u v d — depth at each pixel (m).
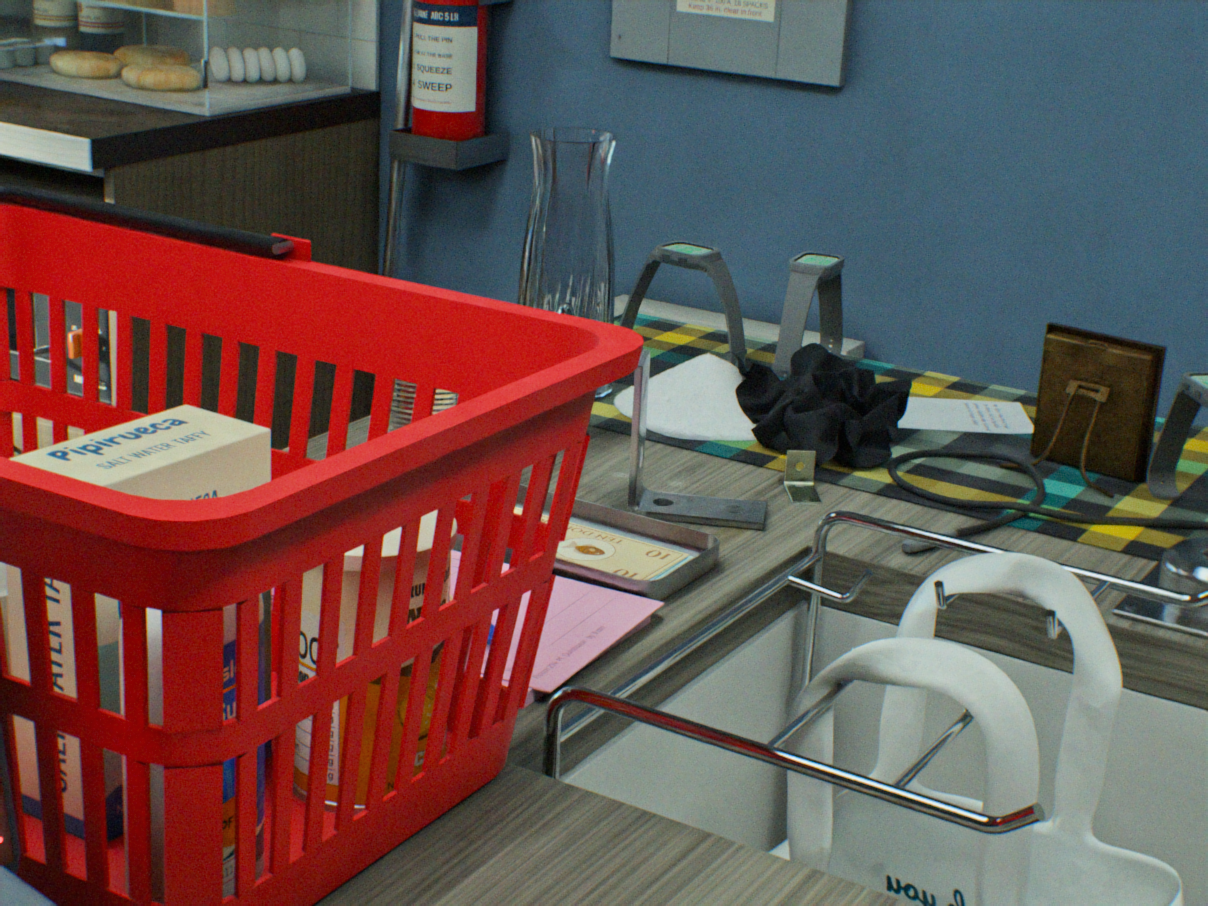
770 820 1.320
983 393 1.624
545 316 0.955
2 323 1.132
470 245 3.068
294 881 0.831
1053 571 1.097
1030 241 2.596
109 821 0.889
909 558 1.274
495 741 0.951
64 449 0.878
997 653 1.238
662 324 1.779
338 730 0.912
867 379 1.523
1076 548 1.305
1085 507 1.377
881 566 1.264
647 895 0.878
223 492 0.901
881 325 2.737
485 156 2.929
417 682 0.864
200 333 1.061
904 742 1.153
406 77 2.948
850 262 2.737
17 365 2.852
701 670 1.185
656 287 2.911
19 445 2.836
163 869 0.816
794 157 2.741
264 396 1.044
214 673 0.733
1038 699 1.230
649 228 2.892
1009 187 2.592
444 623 0.866
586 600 1.159
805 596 1.299
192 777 0.755
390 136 2.921
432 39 2.852
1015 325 2.636
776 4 2.676
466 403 0.819
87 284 1.098
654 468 1.414
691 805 1.204
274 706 0.771
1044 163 2.560
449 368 0.981
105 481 0.843
